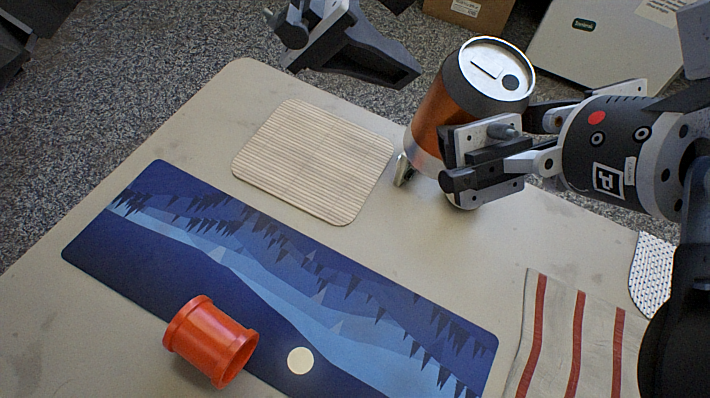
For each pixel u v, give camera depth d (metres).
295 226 0.712
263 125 0.812
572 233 0.754
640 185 0.206
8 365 0.567
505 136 0.243
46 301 0.614
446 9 2.212
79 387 0.561
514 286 0.692
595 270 0.720
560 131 0.250
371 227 0.724
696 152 0.219
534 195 0.790
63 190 1.544
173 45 1.983
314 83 1.937
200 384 0.576
